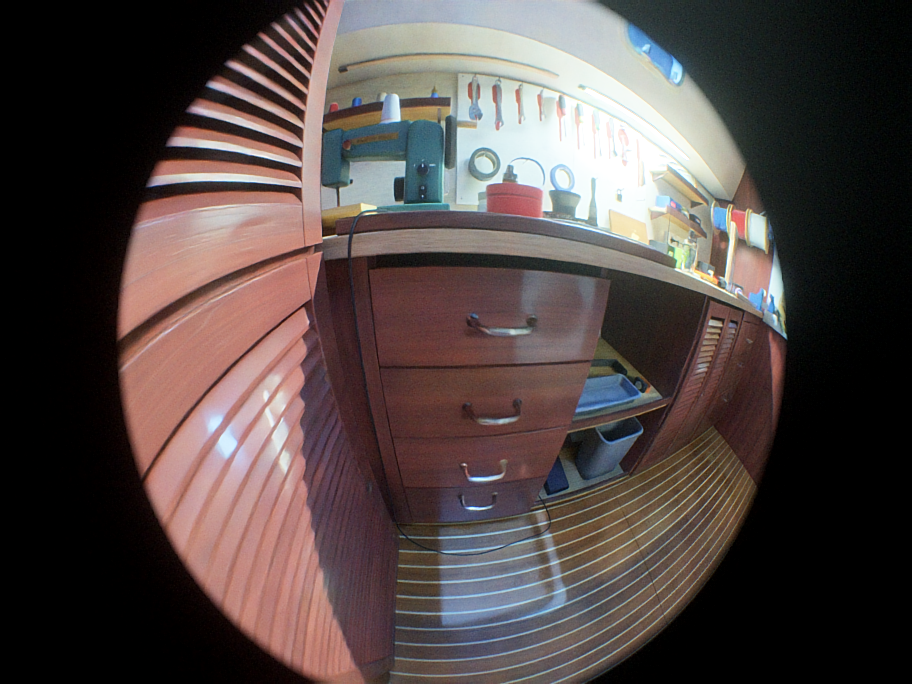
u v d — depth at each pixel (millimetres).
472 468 505
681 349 488
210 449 80
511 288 334
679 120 346
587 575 457
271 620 55
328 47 116
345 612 171
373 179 732
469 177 743
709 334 420
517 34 304
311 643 76
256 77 56
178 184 63
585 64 342
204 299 88
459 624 383
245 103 122
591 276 331
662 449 645
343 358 369
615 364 721
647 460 659
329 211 351
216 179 68
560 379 411
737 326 417
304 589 122
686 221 659
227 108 51
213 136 51
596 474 714
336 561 205
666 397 526
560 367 399
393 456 477
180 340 61
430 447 464
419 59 451
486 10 241
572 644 248
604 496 726
